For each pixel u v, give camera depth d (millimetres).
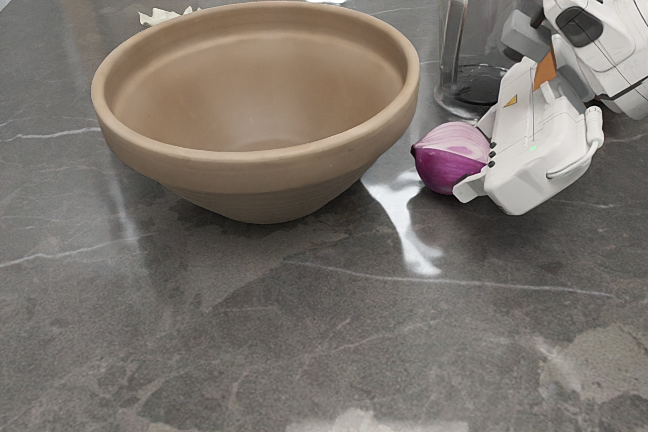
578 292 497
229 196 478
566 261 524
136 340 475
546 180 455
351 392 434
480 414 418
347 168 466
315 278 518
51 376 453
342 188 523
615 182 602
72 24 929
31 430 420
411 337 469
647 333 464
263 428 416
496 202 480
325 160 449
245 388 440
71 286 520
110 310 499
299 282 515
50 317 495
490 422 413
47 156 667
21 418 427
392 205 587
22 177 640
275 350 464
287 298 502
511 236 549
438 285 508
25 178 638
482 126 602
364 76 617
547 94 493
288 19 648
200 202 505
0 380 451
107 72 541
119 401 435
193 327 483
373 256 536
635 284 502
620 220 560
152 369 454
